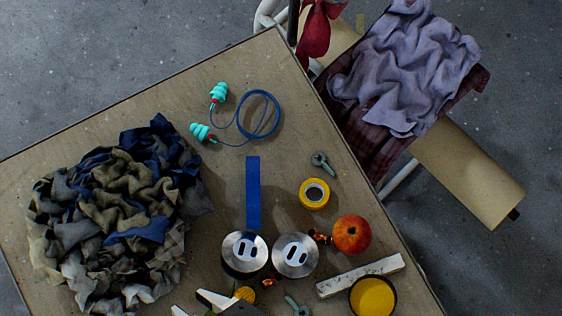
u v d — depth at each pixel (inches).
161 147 67.86
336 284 66.24
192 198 65.61
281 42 72.61
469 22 105.94
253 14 105.91
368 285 62.79
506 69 104.21
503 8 106.55
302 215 68.42
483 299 96.23
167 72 103.64
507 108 102.77
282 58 72.20
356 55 77.61
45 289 66.50
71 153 69.67
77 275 64.02
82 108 102.24
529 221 98.84
